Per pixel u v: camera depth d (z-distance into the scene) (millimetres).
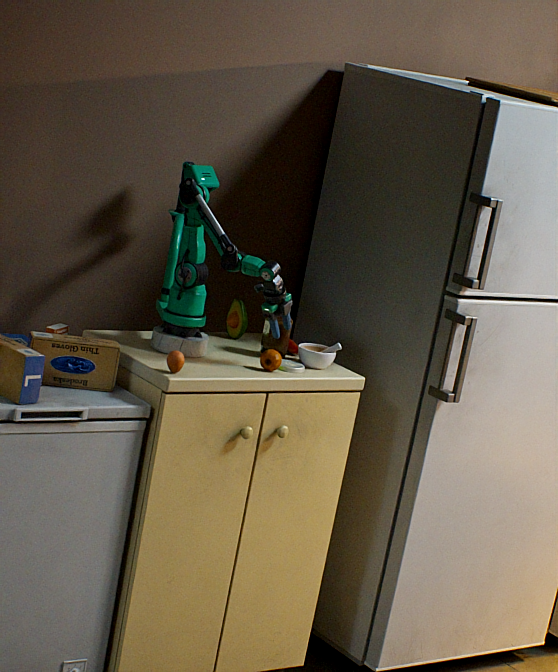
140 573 3912
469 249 4190
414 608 4488
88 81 4174
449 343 4248
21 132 4101
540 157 4257
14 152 4107
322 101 4652
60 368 3805
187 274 3995
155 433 3833
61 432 3688
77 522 3790
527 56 5089
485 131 4150
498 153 4160
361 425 4535
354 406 4174
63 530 3773
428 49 4834
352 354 4570
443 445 4360
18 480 3656
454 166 4242
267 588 4182
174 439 3853
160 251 4470
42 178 4178
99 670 3964
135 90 4267
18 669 3813
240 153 4534
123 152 4303
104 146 4262
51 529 3751
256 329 4757
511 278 4326
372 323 4502
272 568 4171
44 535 3744
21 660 3810
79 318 4376
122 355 3947
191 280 3996
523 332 4418
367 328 4519
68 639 3877
